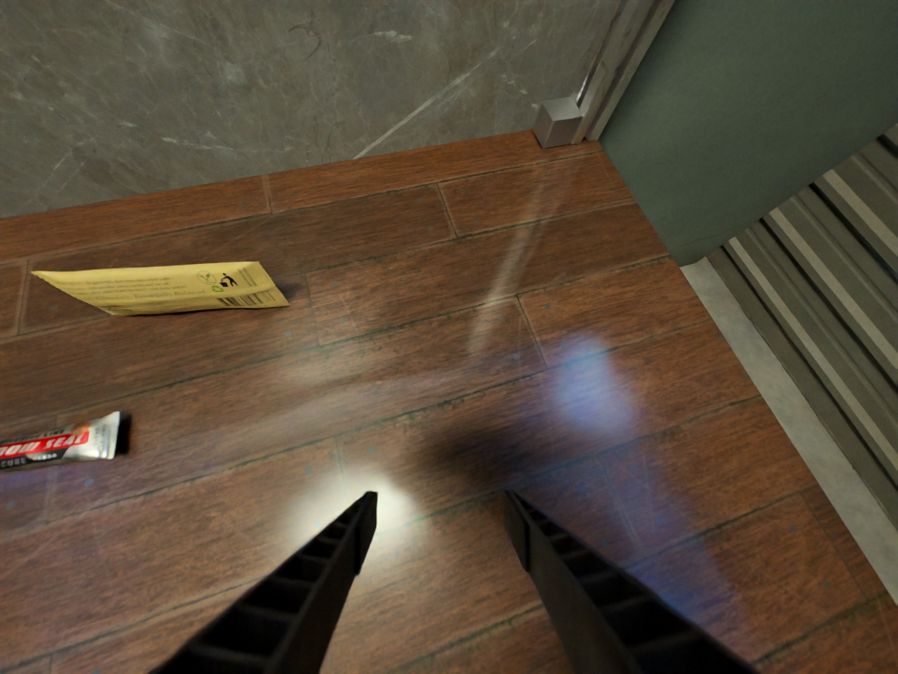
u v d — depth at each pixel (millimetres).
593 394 280
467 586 225
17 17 199
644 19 287
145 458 240
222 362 269
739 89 495
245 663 52
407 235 327
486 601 223
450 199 347
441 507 241
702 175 696
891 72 573
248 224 319
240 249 309
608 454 263
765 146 668
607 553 238
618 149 535
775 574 240
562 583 78
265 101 281
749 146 649
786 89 528
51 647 200
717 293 1265
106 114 256
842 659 224
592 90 335
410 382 273
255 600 70
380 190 345
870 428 977
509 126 381
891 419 937
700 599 231
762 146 664
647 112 480
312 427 256
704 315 316
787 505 258
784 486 263
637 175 620
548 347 293
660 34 375
